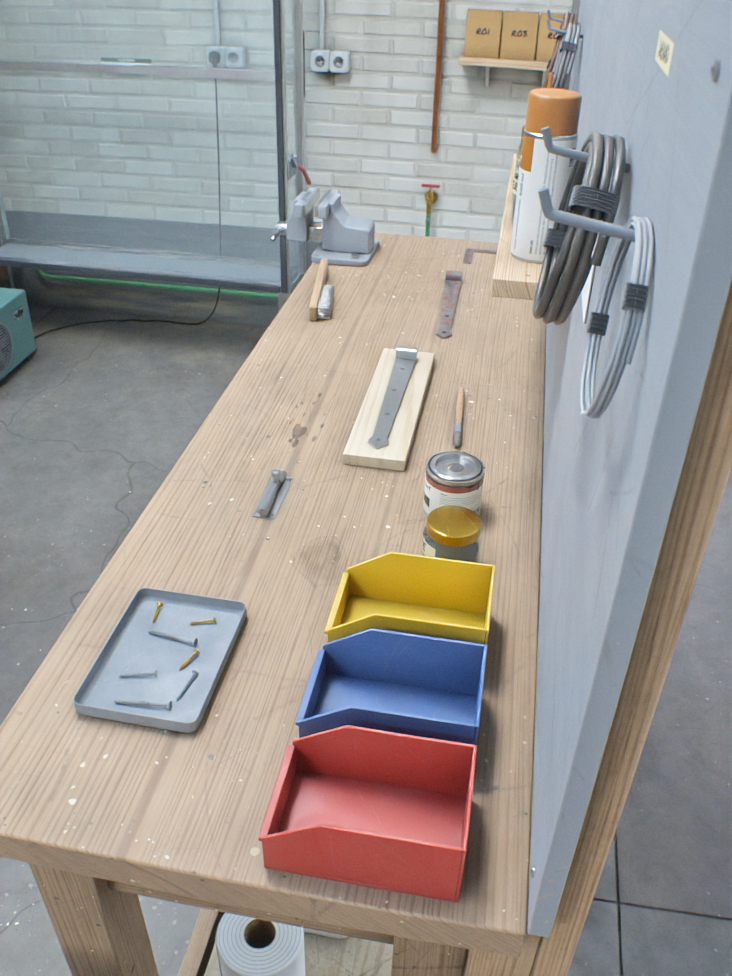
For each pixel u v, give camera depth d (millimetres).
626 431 504
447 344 1591
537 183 1039
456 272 1840
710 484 458
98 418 3121
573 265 605
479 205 3365
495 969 772
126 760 812
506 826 763
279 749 828
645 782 1876
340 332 1623
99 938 904
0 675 2086
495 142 3223
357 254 1917
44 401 3216
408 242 2061
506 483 1217
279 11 2653
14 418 3108
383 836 669
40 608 2287
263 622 973
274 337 1598
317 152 3363
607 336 652
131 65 3053
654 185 501
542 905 653
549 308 646
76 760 810
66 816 759
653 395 429
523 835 756
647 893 1658
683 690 2102
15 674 2090
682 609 508
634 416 481
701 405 434
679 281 395
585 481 686
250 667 916
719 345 415
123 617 951
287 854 706
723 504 2767
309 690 840
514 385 1463
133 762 810
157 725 839
